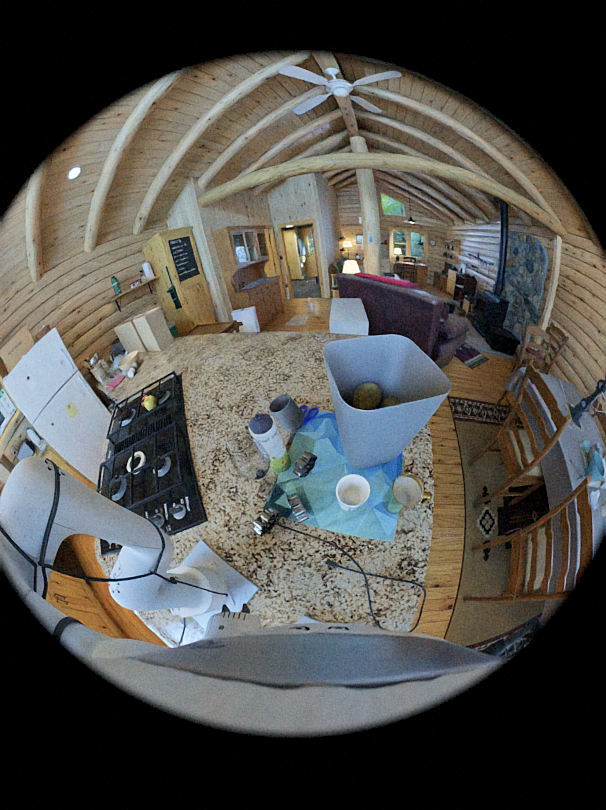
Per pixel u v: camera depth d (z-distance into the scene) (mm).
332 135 1373
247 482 530
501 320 2031
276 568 342
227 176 1848
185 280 2316
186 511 460
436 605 493
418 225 4418
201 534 414
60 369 890
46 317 850
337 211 4893
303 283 6606
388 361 483
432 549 811
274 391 814
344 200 4773
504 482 897
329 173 2910
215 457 608
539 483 481
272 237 3891
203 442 663
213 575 299
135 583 120
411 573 269
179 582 197
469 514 871
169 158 772
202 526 432
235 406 782
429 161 680
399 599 228
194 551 367
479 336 2487
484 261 2479
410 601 215
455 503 983
